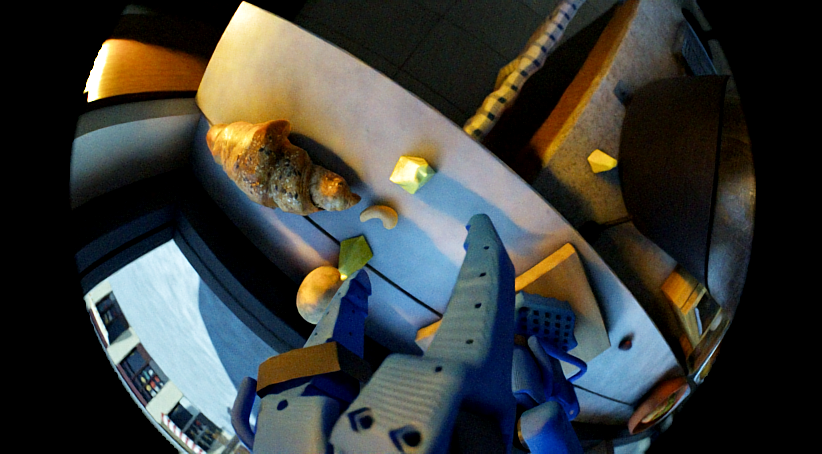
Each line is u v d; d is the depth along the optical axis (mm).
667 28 170
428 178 178
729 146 59
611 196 261
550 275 176
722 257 68
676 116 131
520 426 71
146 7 289
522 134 466
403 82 1075
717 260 75
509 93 343
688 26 129
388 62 1061
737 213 50
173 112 174
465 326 55
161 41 224
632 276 277
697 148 102
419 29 1002
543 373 106
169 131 176
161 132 164
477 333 51
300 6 1022
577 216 275
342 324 85
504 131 665
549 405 72
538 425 65
